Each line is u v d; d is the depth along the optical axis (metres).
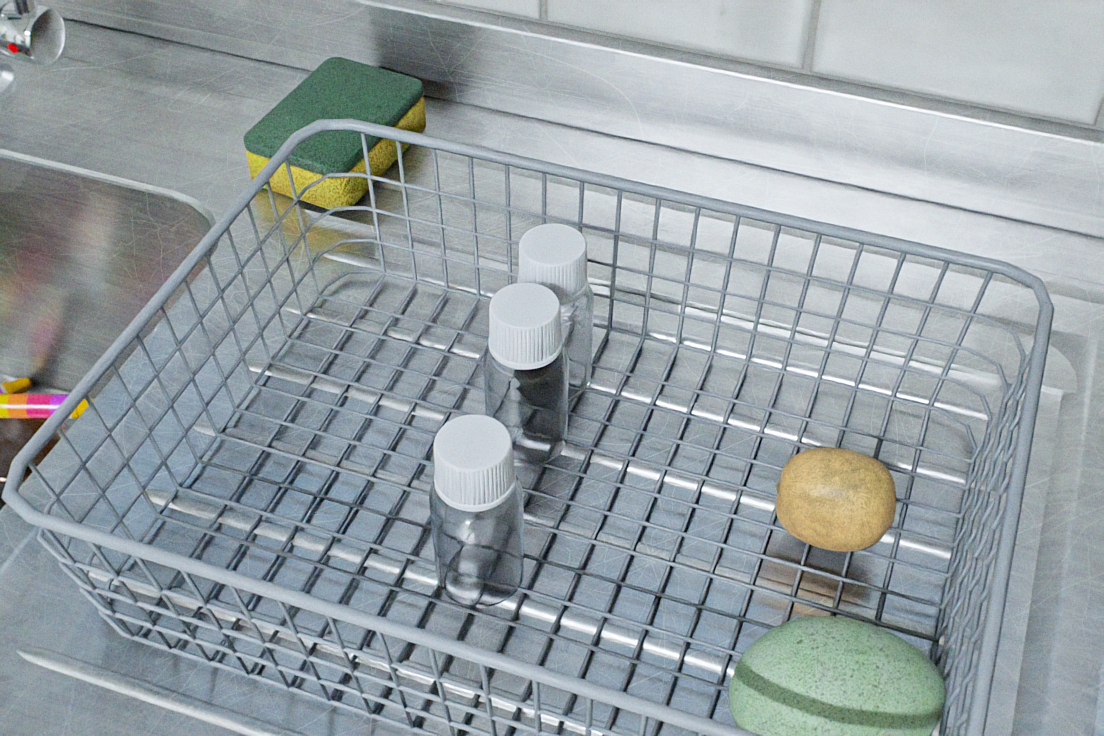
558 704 0.557
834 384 0.678
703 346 0.701
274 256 0.747
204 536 0.611
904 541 0.613
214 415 0.667
